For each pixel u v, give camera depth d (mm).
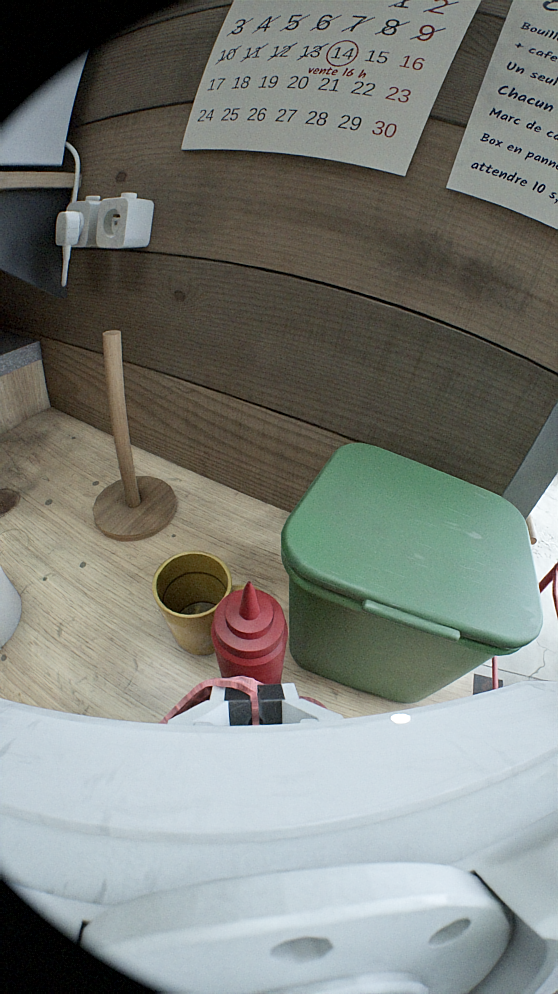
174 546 406
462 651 245
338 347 374
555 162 211
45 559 305
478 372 361
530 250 274
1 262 220
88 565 330
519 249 276
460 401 384
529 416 376
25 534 311
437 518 298
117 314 385
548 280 287
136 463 491
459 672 271
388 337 358
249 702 98
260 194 278
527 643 223
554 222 249
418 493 318
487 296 312
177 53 149
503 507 349
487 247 282
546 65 145
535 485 422
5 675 190
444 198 261
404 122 214
